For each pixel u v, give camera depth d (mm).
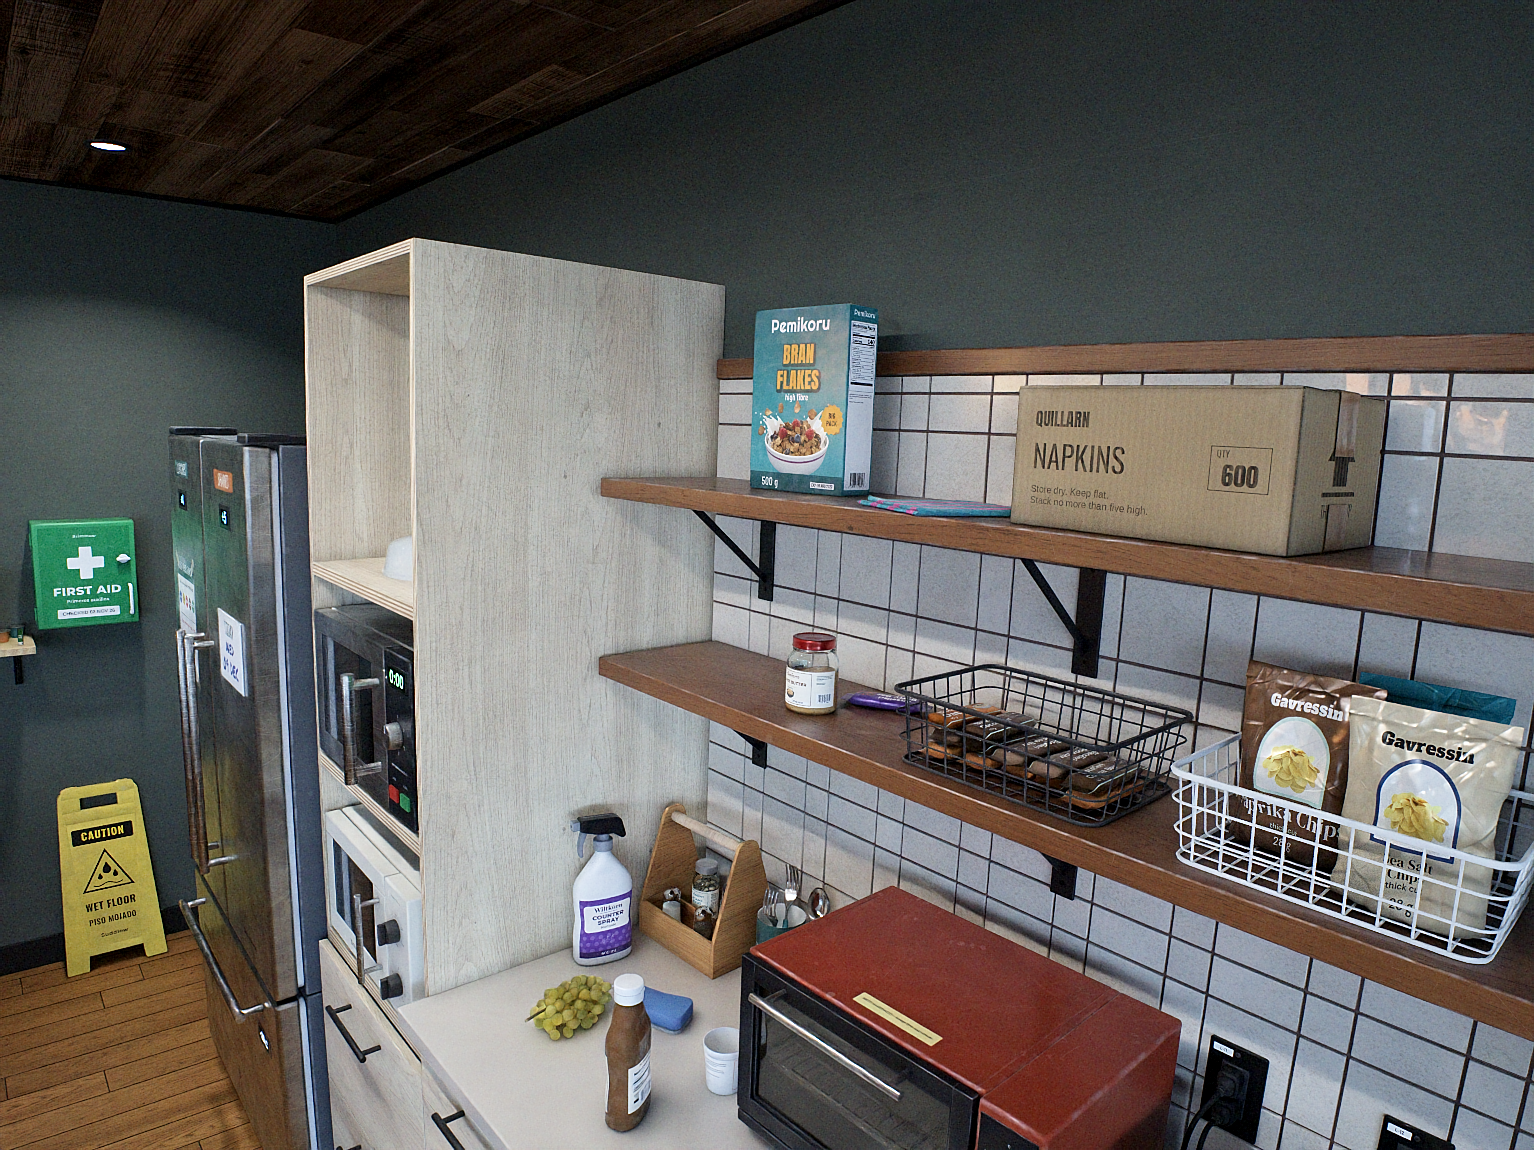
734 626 1789
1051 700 1253
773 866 1754
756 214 1679
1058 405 989
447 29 1655
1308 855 903
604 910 1653
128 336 2977
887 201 1454
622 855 1774
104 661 3055
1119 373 1186
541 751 1629
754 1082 1243
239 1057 2320
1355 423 881
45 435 2863
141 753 3164
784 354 1420
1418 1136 968
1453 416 915
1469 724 771
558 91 1982
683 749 1837
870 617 1528
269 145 2401
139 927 3114
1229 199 1073
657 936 1746
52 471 2889
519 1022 1491
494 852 1594
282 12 1582
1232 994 1123
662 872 1800
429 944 1536
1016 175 1281
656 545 1730
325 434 1830
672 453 1726
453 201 2604
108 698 3076
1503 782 745
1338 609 1010
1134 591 1188
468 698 1526
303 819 1941
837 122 1518
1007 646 1342
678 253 1855
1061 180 1231
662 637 1767
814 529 1611
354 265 1565
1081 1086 988
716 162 1750
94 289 2895
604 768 1721
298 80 1931
